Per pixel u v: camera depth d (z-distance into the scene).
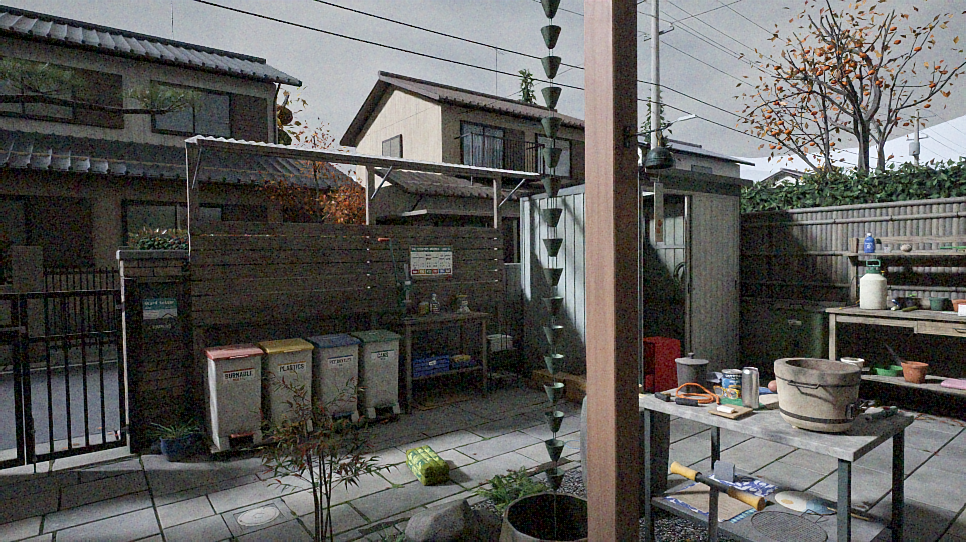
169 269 3.863
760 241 5.687
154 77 11.861
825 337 4.720
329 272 4.490
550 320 5.481
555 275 1.864
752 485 2.522
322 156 3.985
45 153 9.543
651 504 2.423
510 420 4.321
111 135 11.405
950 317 3.893
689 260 5.119
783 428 1.994
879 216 4.832
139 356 3.762
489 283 5.531
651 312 6.519
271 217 11.707
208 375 3.679
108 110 3.612
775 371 2.048
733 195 5.511
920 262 4.426
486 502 2.901
